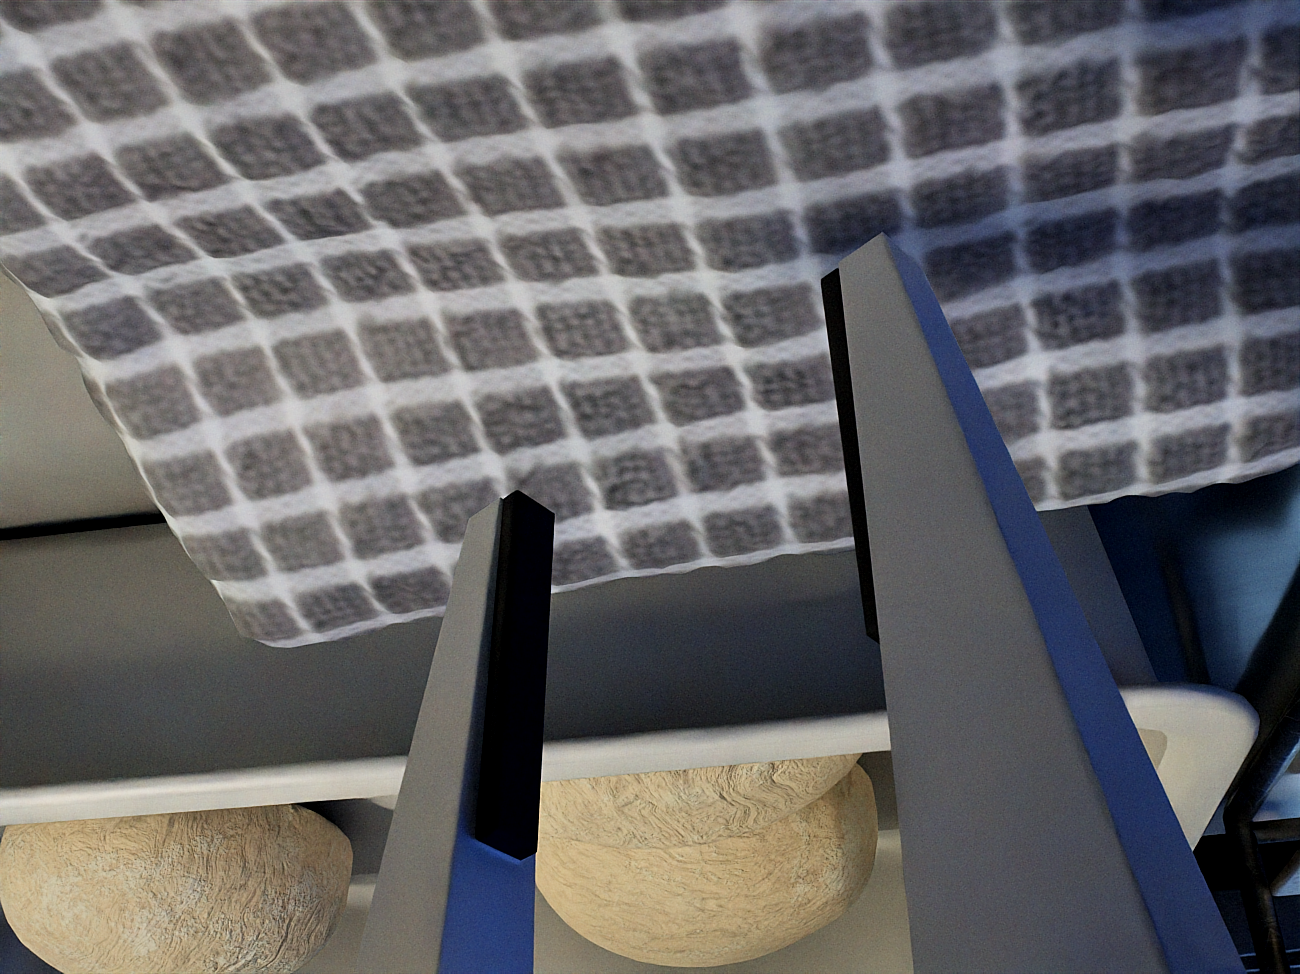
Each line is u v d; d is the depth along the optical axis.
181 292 0.166
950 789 0.071
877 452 0.089
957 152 0.139
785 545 0.186
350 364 0.173
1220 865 2.321
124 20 0.130
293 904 0.434
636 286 0.158
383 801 0.459
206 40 0.131
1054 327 0.162
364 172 0.146
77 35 0.132
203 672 0.281
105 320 0.168
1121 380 0.167
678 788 0.319
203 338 0.172
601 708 0.264
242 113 0.139
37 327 0.261
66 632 0.292
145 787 0.252
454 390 0.173
